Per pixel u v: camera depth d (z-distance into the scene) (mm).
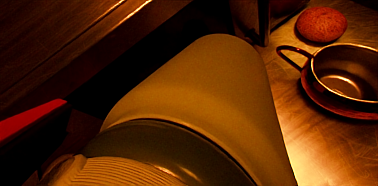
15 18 381
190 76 95
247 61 145
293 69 476
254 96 100
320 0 524
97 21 311
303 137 421
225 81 98
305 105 441
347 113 375
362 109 355
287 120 439
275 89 470
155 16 312
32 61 316
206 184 52
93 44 292
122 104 92
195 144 61
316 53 387
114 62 342
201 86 86
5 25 382
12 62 330
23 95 292
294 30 512
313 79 380
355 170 389
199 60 120
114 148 60
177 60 127
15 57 333
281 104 454
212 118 75
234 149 68
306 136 420
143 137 61
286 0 459
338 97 359
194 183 52
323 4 518
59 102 68
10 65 328
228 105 80
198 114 76
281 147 83
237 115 78
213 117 76
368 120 409
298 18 502
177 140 60
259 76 135
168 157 55
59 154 577
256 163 70
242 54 155
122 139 62
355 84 432
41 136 55
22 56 328
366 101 341
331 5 511
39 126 53
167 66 119
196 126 70
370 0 1343
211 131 70
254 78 123
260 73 144
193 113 76
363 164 390
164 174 51
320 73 453
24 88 297
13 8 398
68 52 299
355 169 390
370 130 404
